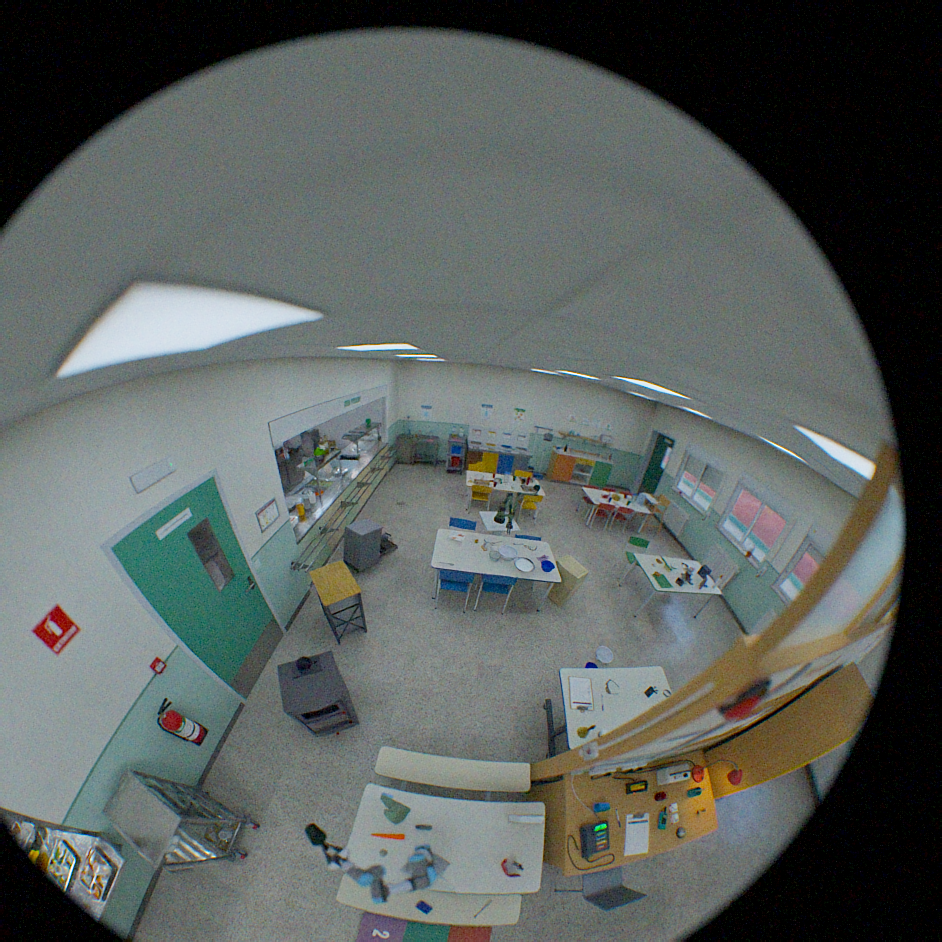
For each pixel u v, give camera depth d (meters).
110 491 0.898
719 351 0.256
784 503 1.561
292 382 2.382
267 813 1.240
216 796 1.242
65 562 0.655
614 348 0.674
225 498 1.814
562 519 5.047
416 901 0.630
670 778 0.743
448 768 1.452
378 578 3.696
